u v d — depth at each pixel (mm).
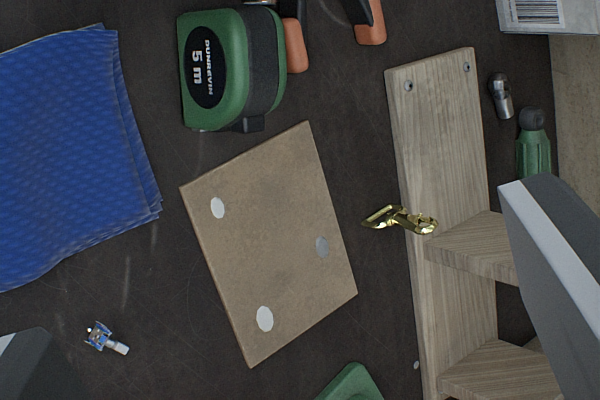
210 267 496
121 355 468
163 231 474
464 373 649
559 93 711
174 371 495
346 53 543
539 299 87
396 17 569
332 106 543
